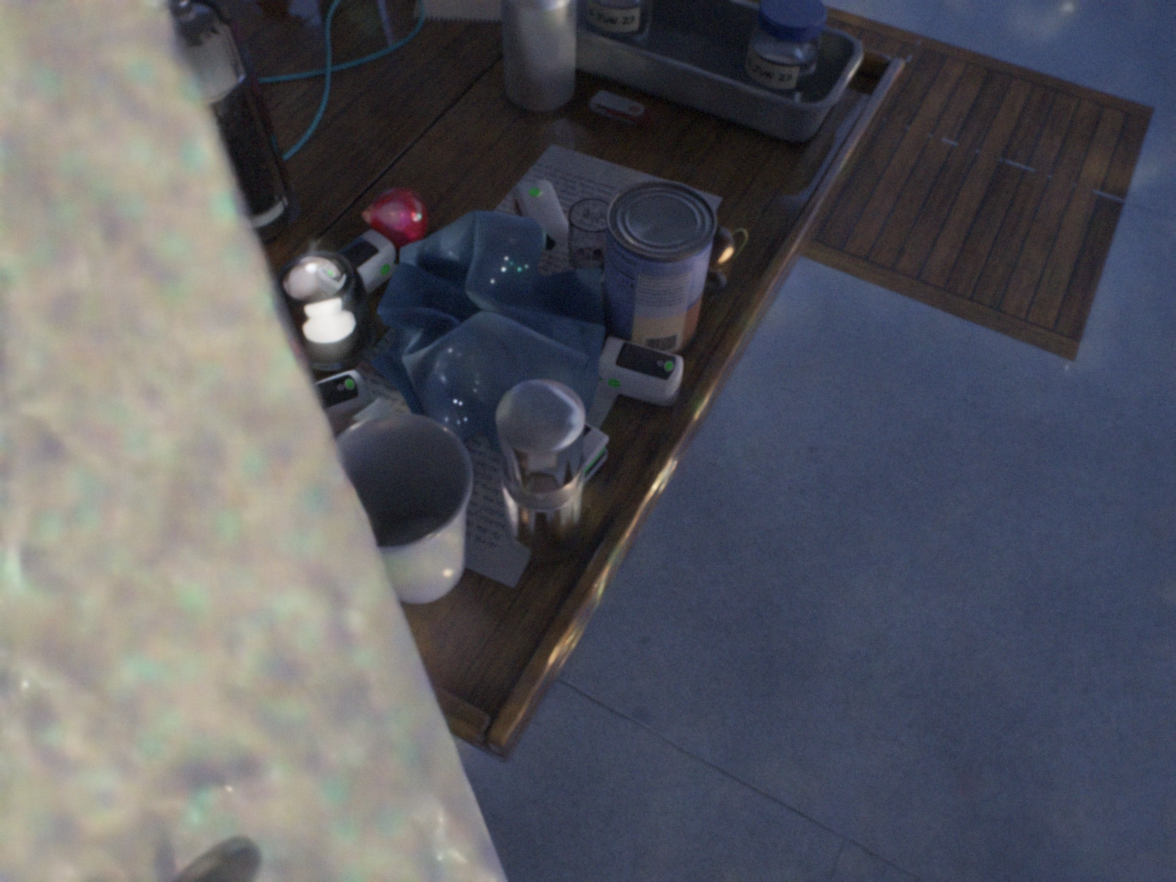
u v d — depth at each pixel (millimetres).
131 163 110
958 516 1465
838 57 855
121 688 162
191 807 207
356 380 629
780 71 800
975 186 1895
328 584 211
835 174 778
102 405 125
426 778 373
